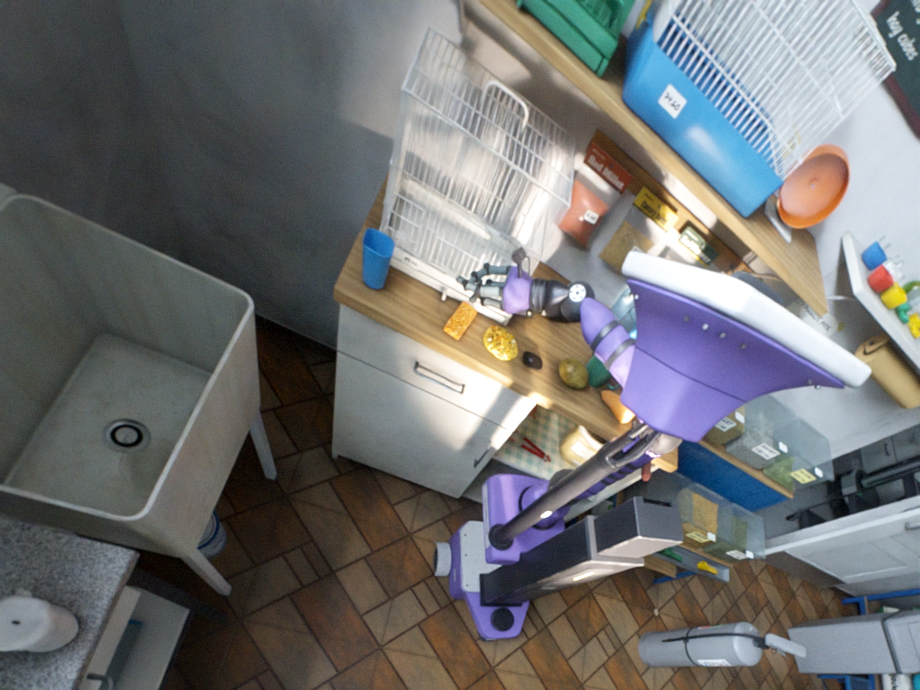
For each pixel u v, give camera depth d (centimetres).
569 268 121.6
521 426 155.2
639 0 70.8
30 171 73.3
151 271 74.0
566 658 195.3
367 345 101.1
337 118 93.7
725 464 159.1
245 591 137.4
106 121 85.6
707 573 184.9
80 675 55.1
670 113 67.2
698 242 105.5
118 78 84.3
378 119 93.1
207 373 97.8
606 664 206.2
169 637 93.2
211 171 107.6
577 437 149.4
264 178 108.1
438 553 160.6
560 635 196.5
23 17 61.3
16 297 67.3
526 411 116.5
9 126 66.4
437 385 111.5
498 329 102.3
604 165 92.8
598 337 78.8
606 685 203.3
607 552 90.5
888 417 156.6
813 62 74.6
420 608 166.1
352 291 86.5
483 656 174.8
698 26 72.7
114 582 58.5
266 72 86.6
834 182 83.5
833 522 256.9
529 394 107.1
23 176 72.3
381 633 156.4
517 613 159.9
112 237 68.3
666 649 201.4
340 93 89.1
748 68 76.9
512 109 88.5
